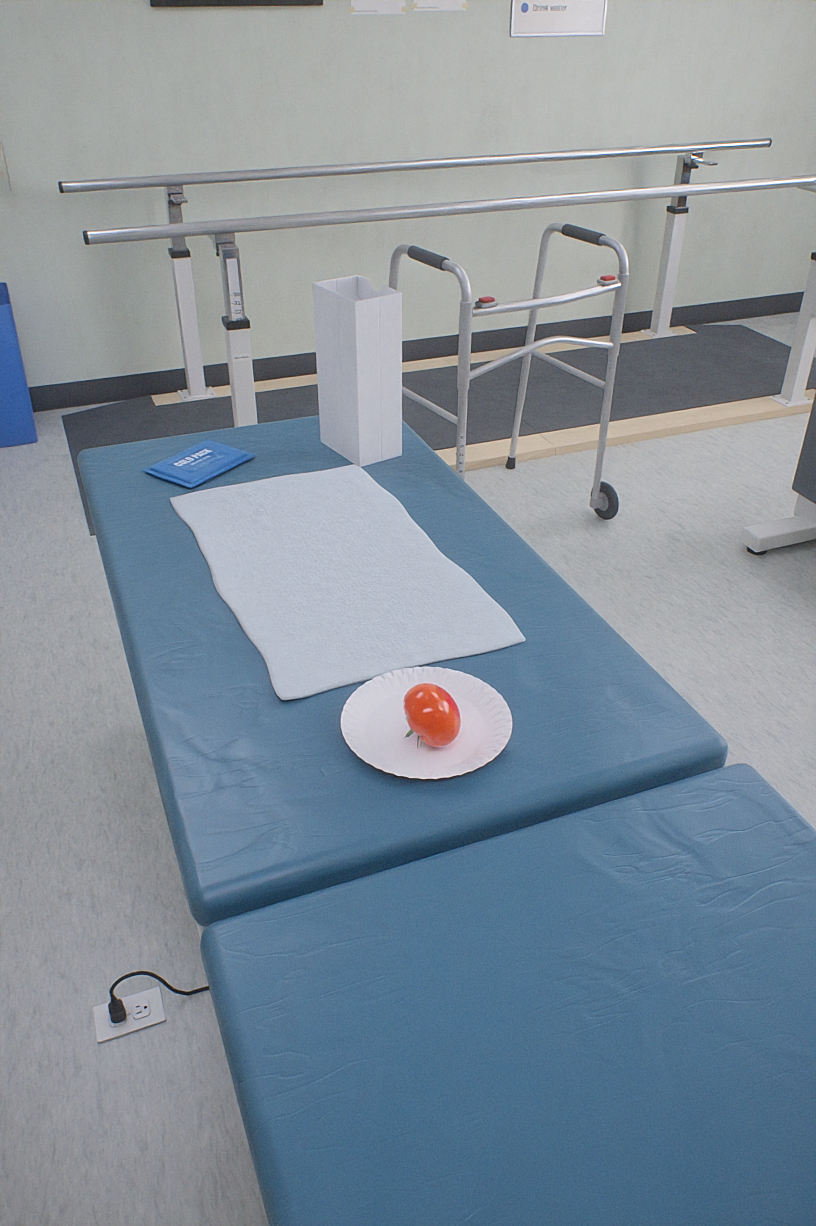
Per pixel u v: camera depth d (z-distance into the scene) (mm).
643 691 1353
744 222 4624
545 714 1311
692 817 1150
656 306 4519
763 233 4697
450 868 1084
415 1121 844
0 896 1820
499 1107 855
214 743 1260
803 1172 808
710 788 1191
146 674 1385
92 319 3751
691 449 3552
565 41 3865
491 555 1671
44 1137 1442
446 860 1094
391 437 1982
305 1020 925
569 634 1470
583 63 3938
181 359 3963
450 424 3644
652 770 1232
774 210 4652
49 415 3817
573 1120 845
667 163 4312
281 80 3558
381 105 3733
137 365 3909
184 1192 1377
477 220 4122
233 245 2756
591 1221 776
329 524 1757
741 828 1135
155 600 1549
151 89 3418
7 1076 1522
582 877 1073
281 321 4035
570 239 4331
